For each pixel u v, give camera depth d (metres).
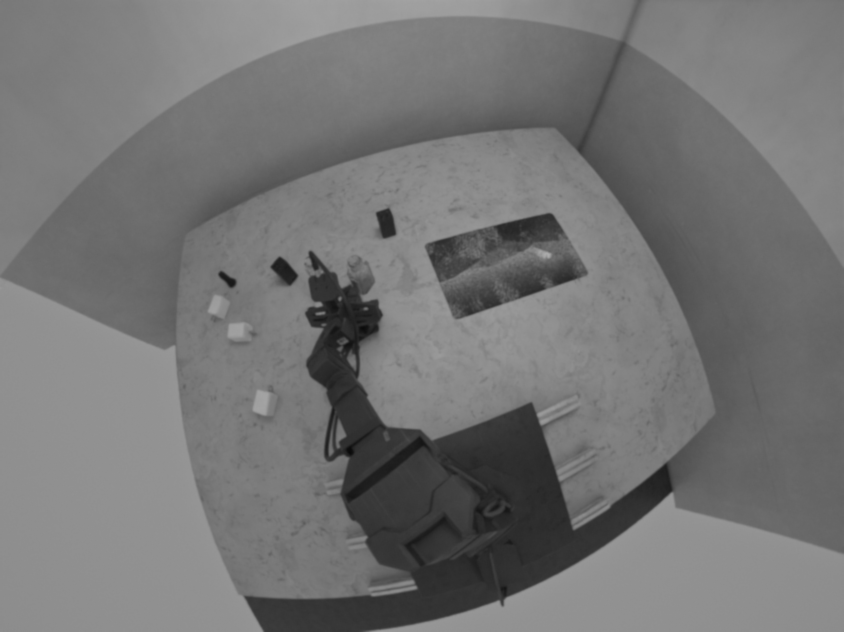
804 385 0.374
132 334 1.265
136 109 0.394
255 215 0.841
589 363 0.643
